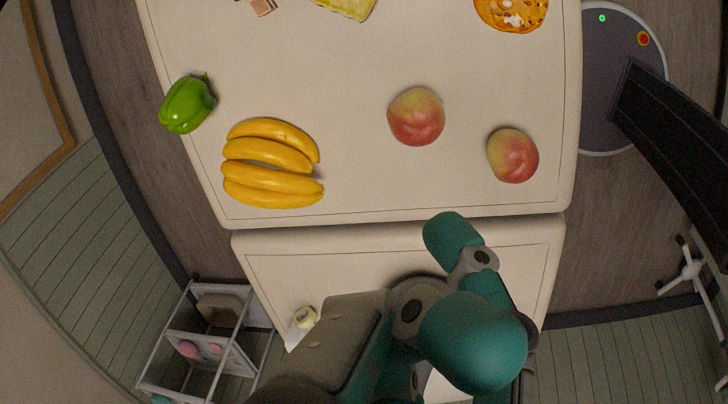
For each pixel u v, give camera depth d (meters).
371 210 0.685
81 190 1.314
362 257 0.761
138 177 1.666
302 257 0.785
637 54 0.782
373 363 0.062
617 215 1.408
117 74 1.305
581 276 1.664
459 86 0.514
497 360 0.057
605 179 1.315
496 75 0.493
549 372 1.579
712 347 1.280
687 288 1.613
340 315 0.072
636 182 1.289
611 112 0.911
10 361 0.806
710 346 1.292
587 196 1.381
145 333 1.655
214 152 0.648
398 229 0.730
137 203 1.698
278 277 0.838
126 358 1.481
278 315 0.939
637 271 1.590
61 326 1.118
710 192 0.481
